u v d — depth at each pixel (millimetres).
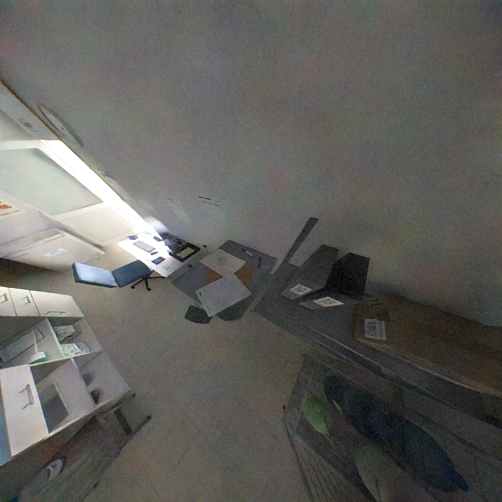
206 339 1553
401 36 194
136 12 315
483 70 185
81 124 841
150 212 1672
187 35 302
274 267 1077
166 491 908
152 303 1893
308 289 481
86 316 1787
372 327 506
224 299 712
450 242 359
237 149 454
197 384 1283
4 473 623
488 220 293
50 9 404
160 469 968
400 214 366
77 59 492
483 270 371
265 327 1627
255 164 464
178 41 318
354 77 239
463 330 430
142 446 1040
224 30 271
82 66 505
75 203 2246
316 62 246
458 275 414
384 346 451
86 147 1085
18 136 1588
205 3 257
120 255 2643
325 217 489
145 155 755
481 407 423
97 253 2536
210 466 971
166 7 285
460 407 424
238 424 1103
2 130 1503
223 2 246
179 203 1026
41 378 1070
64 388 1034
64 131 981
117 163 1027
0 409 702
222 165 539
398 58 207
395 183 322
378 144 287
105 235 2722
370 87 239
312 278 430
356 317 609
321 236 570
